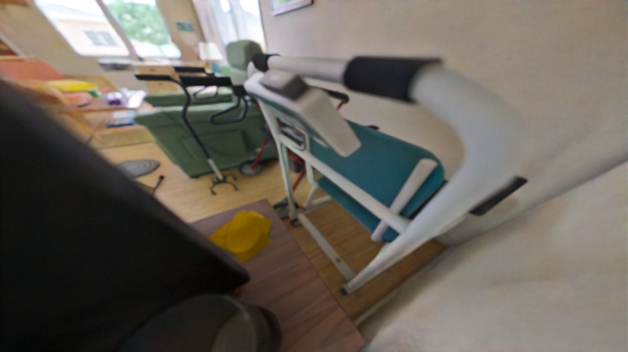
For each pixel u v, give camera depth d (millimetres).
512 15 455
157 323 150
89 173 73
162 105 1365
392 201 344
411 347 241
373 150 315
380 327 419
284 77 160
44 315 116
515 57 481
